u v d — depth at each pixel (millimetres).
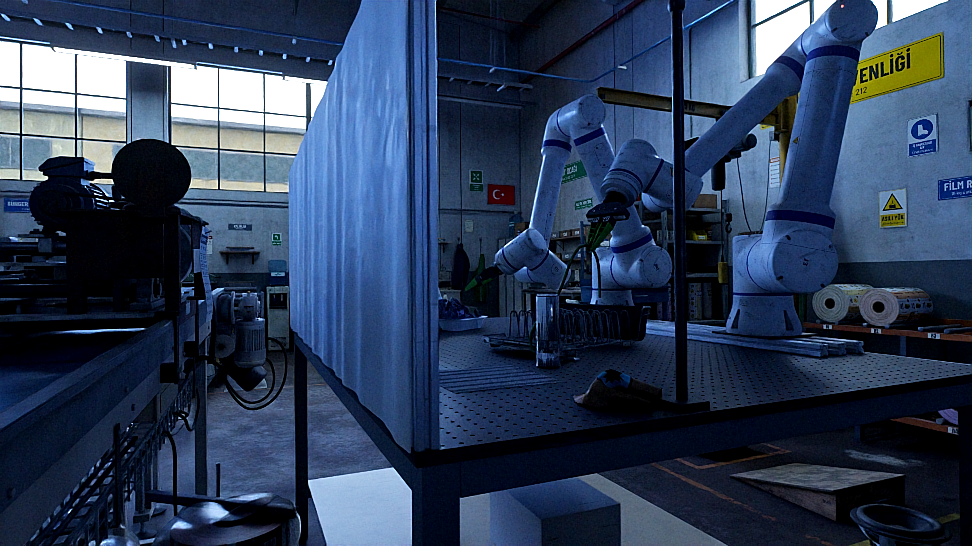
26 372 1001
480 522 1980
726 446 875
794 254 1359
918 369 1193
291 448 3628
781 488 2755
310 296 1658
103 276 991
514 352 1521
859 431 3657
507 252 1922
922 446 3544
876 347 4558
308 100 9095
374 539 1860
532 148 10033
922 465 3197
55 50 6698
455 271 9833
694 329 1793
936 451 3443
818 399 947
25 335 1373
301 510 2351
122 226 999
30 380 940
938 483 2923
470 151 10085
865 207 4633
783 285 1365
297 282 2092
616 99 4167
